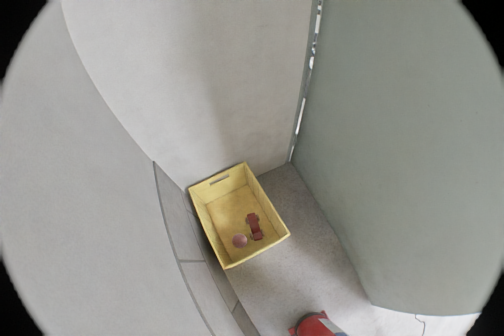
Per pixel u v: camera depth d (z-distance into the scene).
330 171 0.570
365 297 0.512
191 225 0.544
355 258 0.563
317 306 0.528
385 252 0.381
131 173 0.289
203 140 0.488
